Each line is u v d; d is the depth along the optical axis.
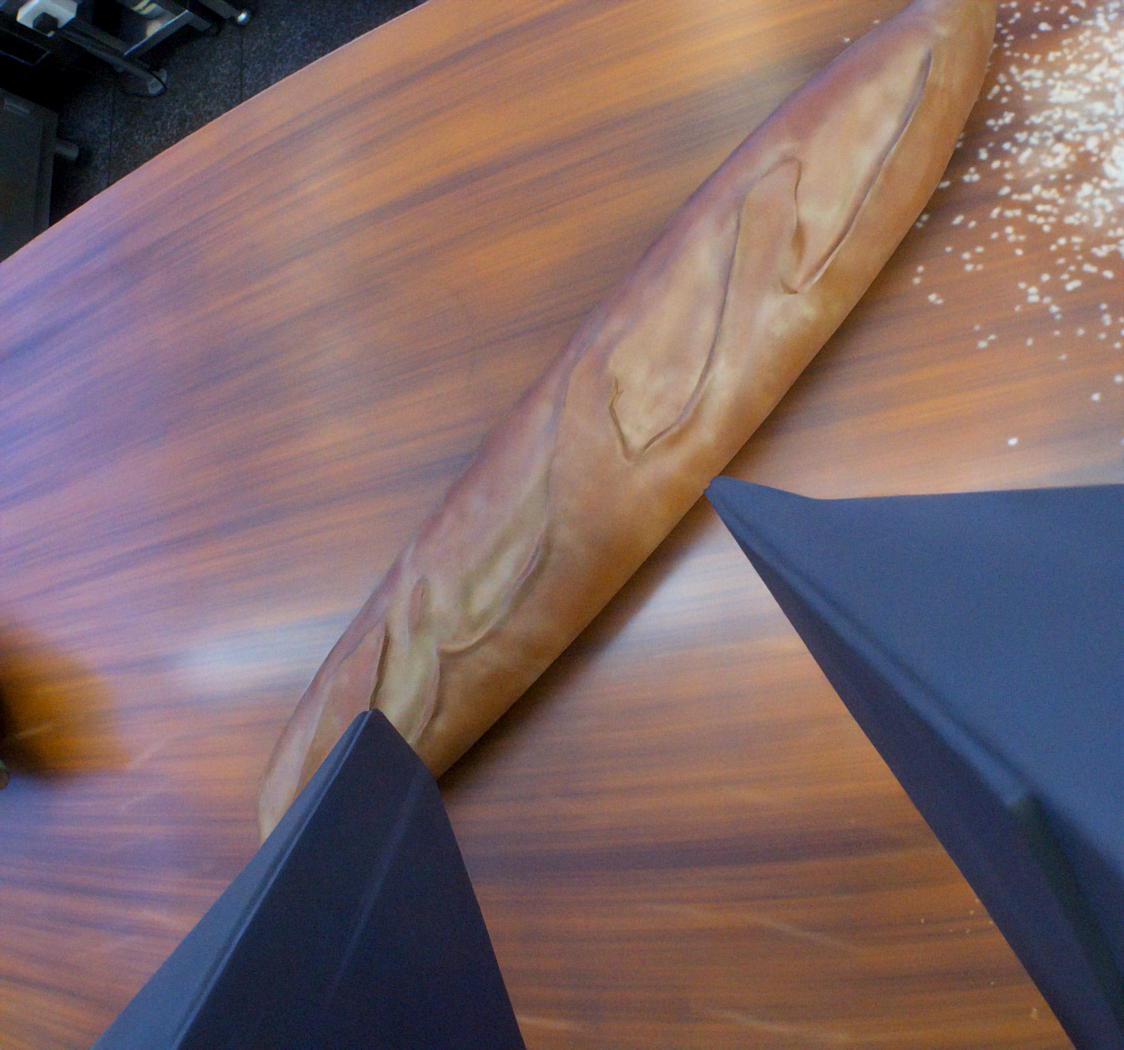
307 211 0.308
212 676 0.310
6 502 0.382
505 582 0.223
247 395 0.313
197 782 0.311
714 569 0.232
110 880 0.331
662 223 0.246
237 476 0.312
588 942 0.239
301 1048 0.061
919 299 0.214
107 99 1.762
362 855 0.083
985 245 0.207
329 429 0.294
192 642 0.316
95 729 0.340
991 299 0.205
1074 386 0.195
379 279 0.290
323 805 0.083
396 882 0.085
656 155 0.249
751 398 0.208
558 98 0.265
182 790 0.314
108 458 0.347
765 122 0.205
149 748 0.324
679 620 0.235
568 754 0.246
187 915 0.310
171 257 0.340
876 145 0.193
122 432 0.344
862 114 0.194
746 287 0.200
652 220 0.248
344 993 0.069
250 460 0.309
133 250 0.353
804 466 0.224
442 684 0.229
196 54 1.630
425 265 0.282
